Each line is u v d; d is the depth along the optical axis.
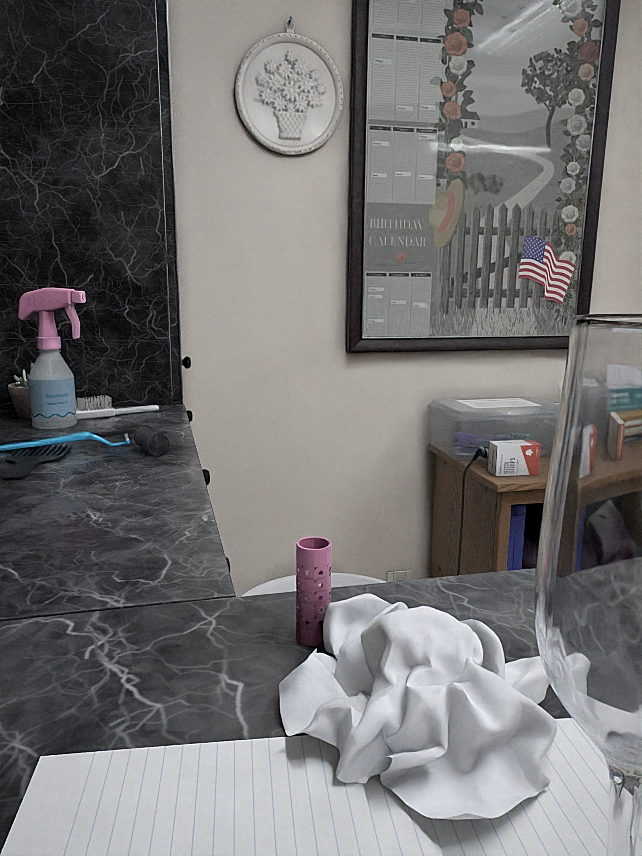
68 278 1.151
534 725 0.328
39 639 0.440
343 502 1.833
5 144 1.090
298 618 0.438
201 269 1.622
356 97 1.596
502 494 1.498
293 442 1.765
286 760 0.332
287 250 1.659
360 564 1.883
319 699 0.360
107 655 0.422
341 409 1.776
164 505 0.695
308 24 1.566
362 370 1.768
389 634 0.348
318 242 1.673
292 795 0.310
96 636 0.444
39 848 0.282
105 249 1.155
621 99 1.778
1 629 0.452
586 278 1.829
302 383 1.737
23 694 0.383
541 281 1.810
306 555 0.422
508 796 0.307
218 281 1.637
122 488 0.749
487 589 0.516
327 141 1.628
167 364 1.218
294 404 1.744
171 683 0.394
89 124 1.111
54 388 1.015
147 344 1.203
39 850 0.281
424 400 1.826
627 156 1.815
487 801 0.299
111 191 1.139
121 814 0.299
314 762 0.331
